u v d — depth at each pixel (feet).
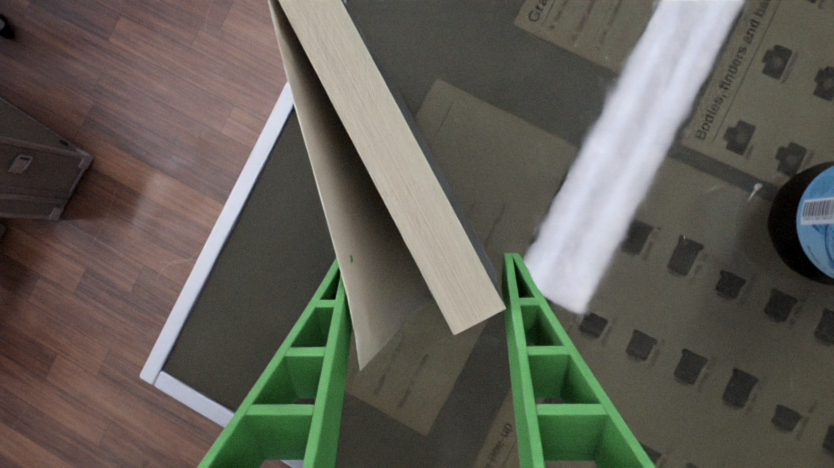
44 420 4.329
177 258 4.250
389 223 0.818
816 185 0.833
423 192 0.475
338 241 0.500
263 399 0.422
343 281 0.480
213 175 4.238
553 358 0.435
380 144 0.480
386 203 0.478
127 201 4.306
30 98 4.420
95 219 4.331
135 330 4.270
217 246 1.063
